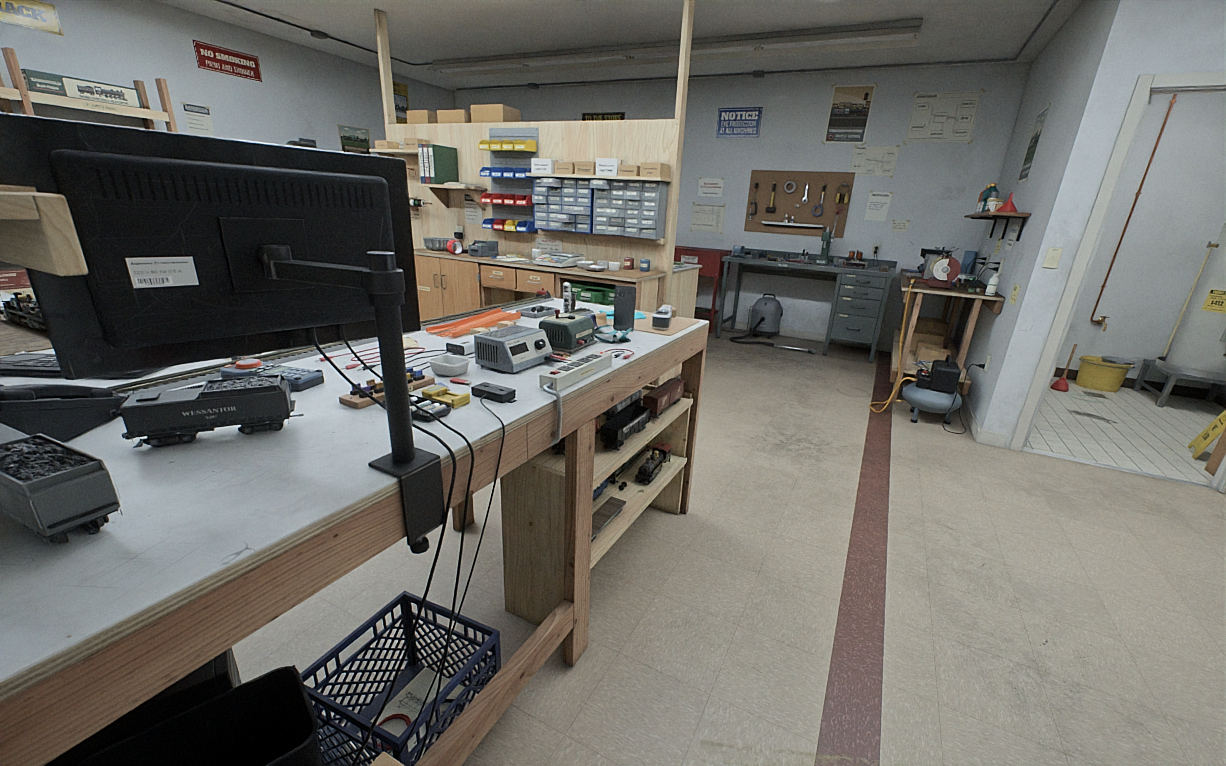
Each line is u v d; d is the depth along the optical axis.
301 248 0.826
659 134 3.421
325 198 0.838
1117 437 3.595
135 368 0.739
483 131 4.026
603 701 1.443
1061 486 2.843
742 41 4.192
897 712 1.464
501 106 4.031
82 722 0.495
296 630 1.614
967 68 4.661
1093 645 1.748
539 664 1.340
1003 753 1.367
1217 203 4.207
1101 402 4.332
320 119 5.655
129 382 1.048
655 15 3.936
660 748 1.326
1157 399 4.518
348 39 5.043
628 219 3.603
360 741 1.094
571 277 3.496
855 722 1.427
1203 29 2.432
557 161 3.712
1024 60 4.444
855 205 5.374
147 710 0.924
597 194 3.628
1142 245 4.480
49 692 0.468
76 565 0.570
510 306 2.075
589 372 1.304
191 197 0.714
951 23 3.741
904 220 5.218
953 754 1.357
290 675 1.038
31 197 0.398
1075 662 1.674
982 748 1.377
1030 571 2.111
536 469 1.481
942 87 4.779
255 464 0.799
